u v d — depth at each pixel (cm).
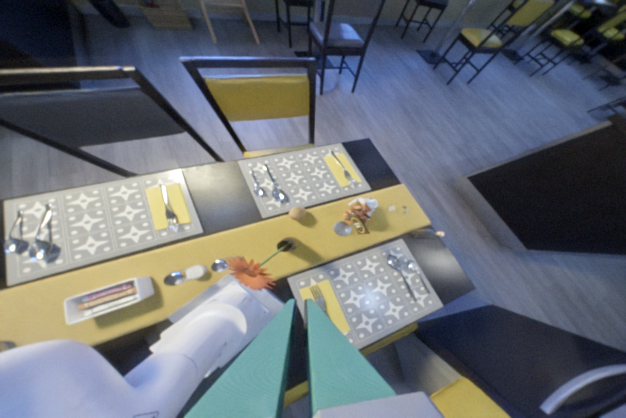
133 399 13.2
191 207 41.3
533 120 216.7
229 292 33.8
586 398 42.0
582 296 134.7
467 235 137.7
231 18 189.4
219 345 22.7
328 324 7.0
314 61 53.9
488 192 126.0
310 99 66.5
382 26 241.2
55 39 113.4
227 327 25.9
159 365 16.7
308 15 187.7
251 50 176.4
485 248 136.0
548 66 285.4
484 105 210.7
